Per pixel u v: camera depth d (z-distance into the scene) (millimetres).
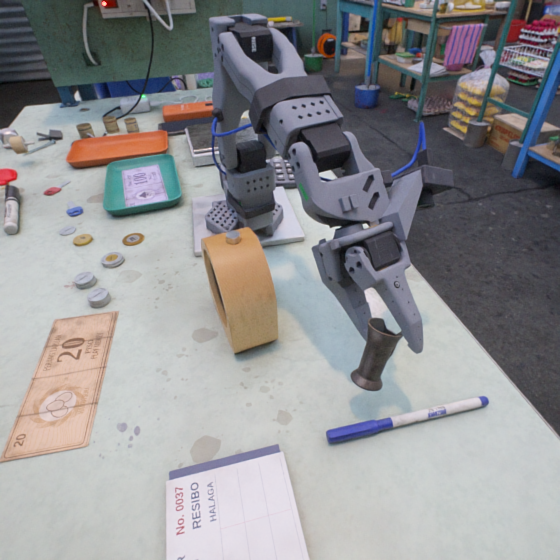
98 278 478
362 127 3118
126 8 915
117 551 258
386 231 288
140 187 652
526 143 2250
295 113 288
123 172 700
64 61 971
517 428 316
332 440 304
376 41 3507
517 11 5652
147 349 390
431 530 262
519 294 1591
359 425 311
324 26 5070
